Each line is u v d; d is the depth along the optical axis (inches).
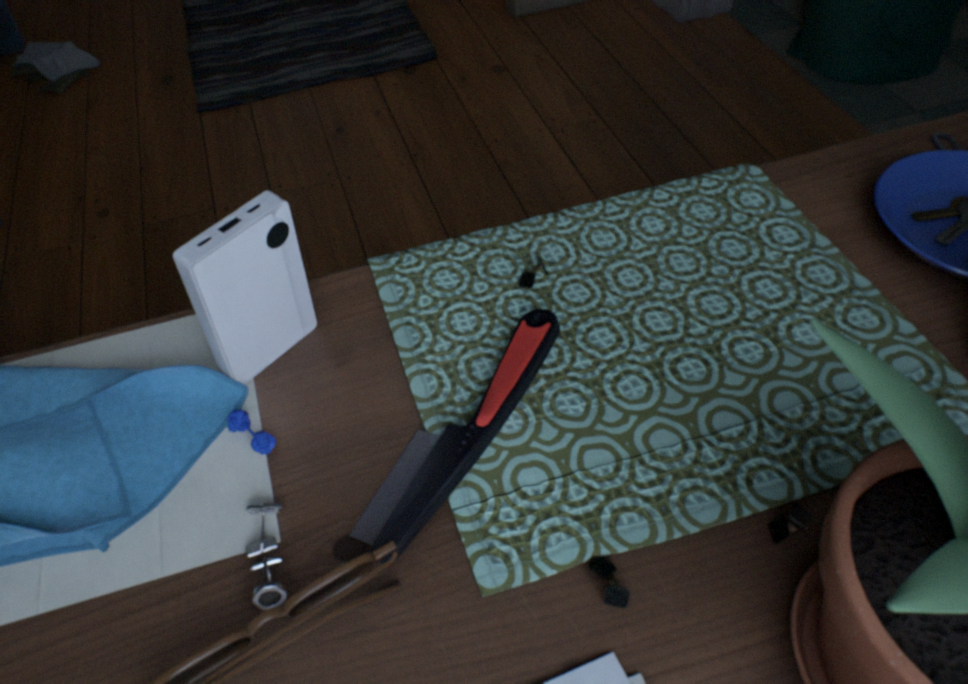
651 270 20.34
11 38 95.28
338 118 81.14
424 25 92.93
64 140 82.49
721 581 14.85
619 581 15.01
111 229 71.94
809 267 19.97
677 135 74.59
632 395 17.74
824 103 75.80
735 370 17.99
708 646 14.09
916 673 10.02
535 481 16.47
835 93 77.10
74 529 16.07
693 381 17.88
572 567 15.27
